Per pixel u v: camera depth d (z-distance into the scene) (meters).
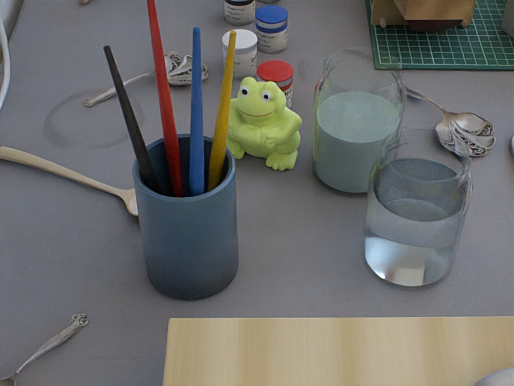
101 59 0.783
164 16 0.837
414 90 0.733
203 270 0.551
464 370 0.481
